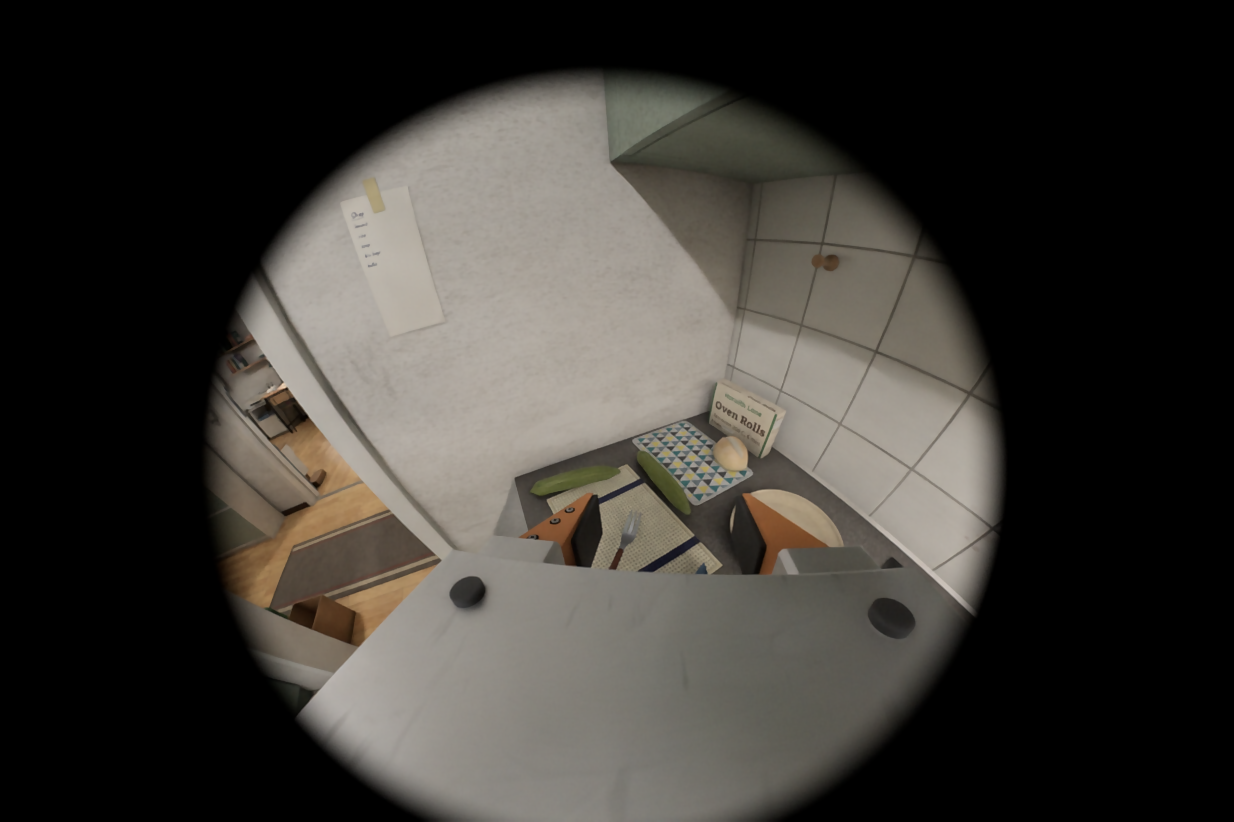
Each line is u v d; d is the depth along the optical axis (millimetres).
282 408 2888
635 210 347
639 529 459
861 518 417
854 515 425
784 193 329
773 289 444
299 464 1972
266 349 232
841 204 265
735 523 90
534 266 352
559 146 255
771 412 494
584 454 631
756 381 580
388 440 414
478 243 301
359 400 352
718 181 350
